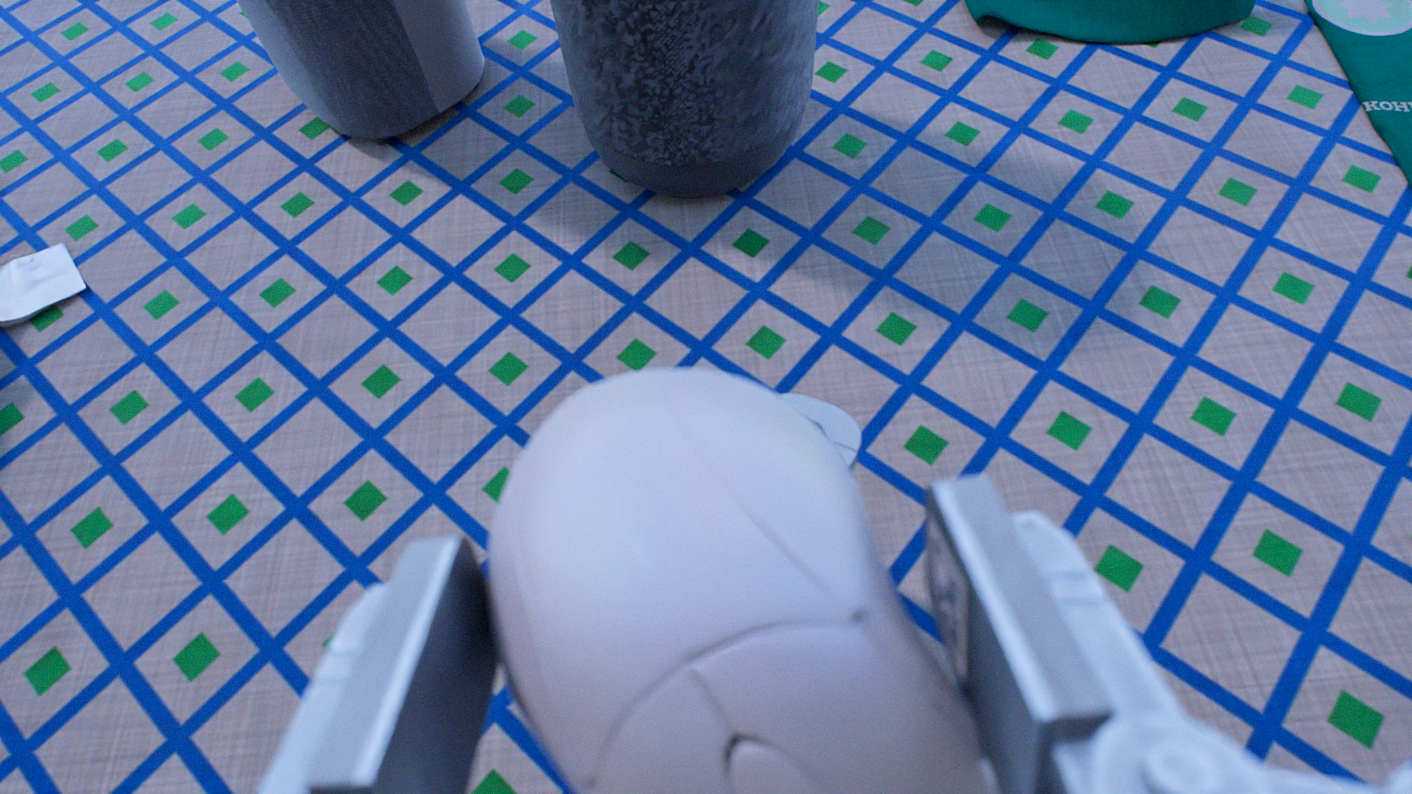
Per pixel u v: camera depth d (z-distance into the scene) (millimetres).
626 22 387
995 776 87
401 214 522
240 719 369
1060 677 73
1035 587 83
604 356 457
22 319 492
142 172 558
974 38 574
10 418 461
